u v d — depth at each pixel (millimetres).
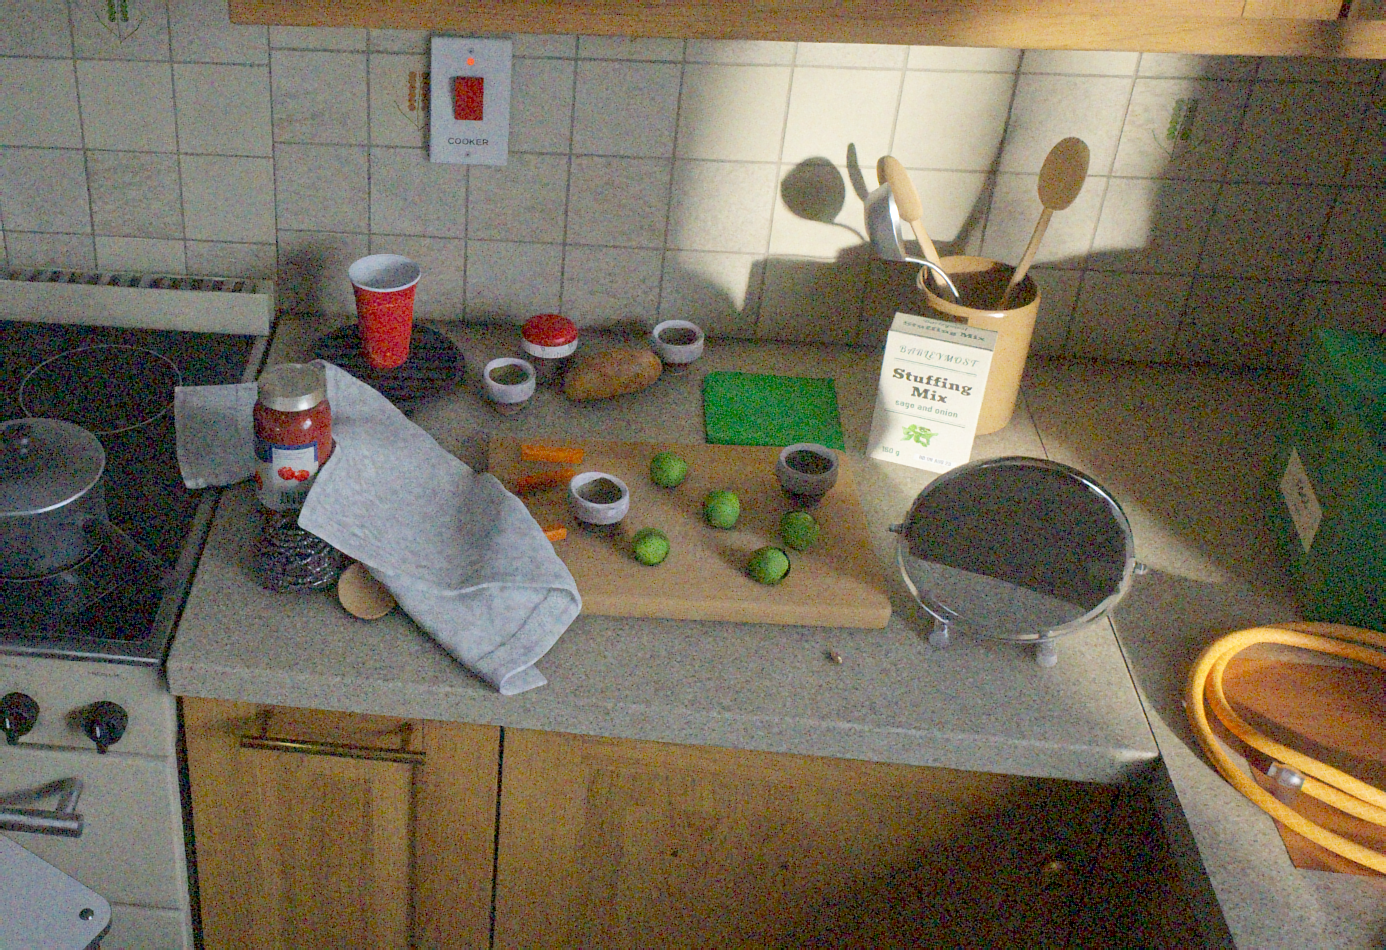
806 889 1532
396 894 1633
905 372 1623
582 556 1531
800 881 1528
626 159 1793
